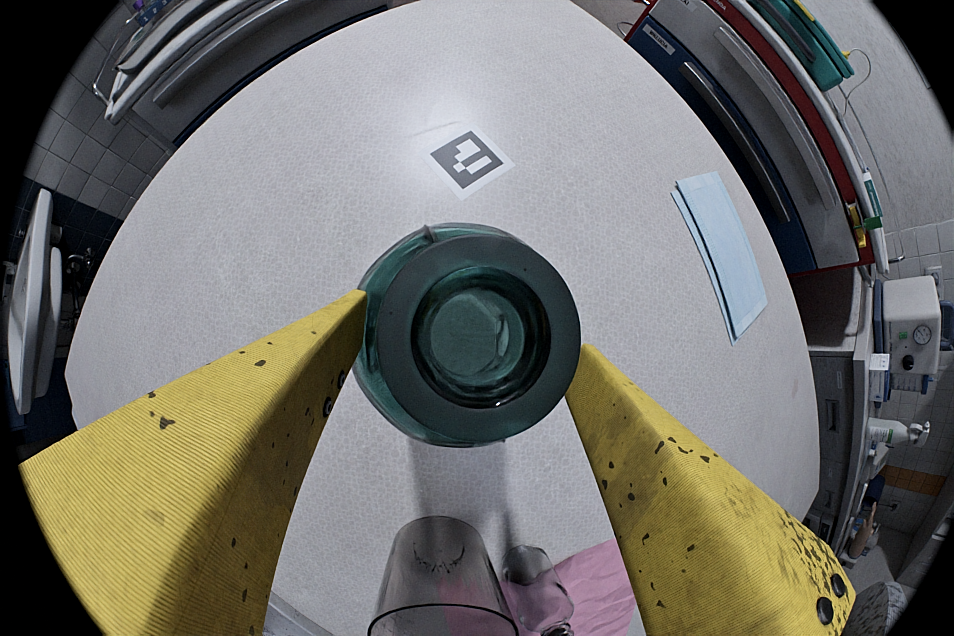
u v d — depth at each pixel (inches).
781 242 15.51
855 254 9.23
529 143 8.06
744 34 7.13
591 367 2.51
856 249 9.03
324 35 9.76
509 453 7.61
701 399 9.06
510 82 8.06
